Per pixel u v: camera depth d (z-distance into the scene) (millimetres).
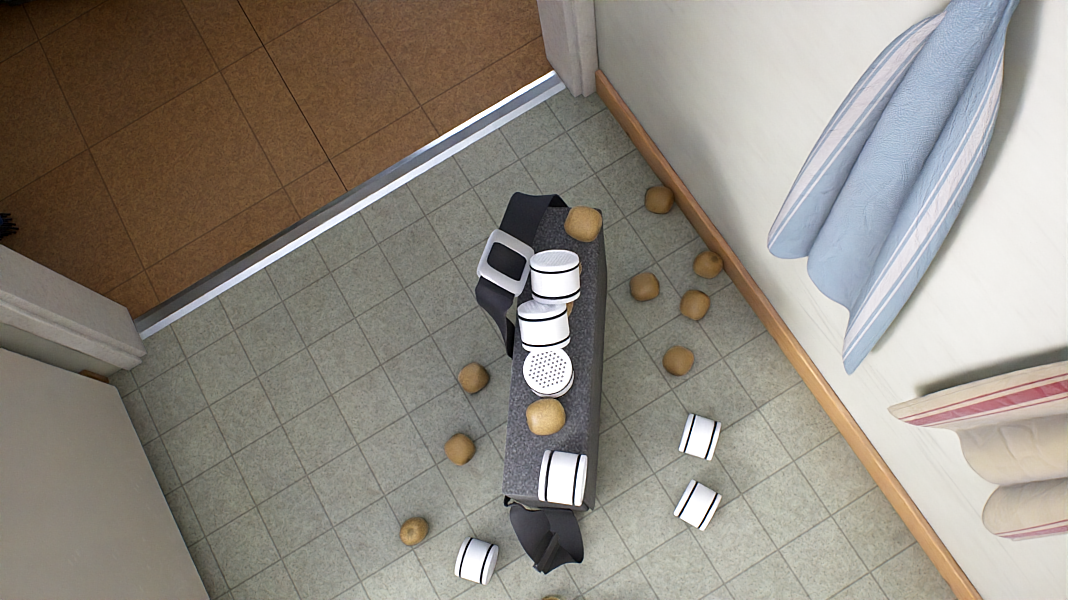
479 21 1731
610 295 1545
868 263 944
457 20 1737
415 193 1642
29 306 1297
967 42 577
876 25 738
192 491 1530
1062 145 612
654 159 1547
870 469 1392
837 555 1384
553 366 1138
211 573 1486
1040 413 772
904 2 686
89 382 1460
